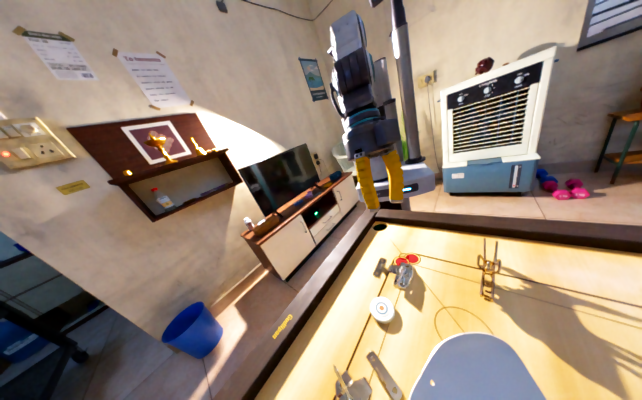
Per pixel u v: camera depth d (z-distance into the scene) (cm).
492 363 16.4
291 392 21.6
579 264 23.4
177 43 101.2
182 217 104.4
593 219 90.0
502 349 16.5
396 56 59.3
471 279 26.4
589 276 21.9
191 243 108.1
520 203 117.6
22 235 67.0
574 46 102.3
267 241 107.5
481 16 117.4
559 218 97.3
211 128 115.3
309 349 25.3
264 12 143.1
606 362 15.8
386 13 146.7
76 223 76.2
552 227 27.7
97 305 183.3
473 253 30.2
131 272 89.0
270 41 147.8
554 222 28.4
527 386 15.0
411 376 19.3
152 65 93.4
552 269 23.9
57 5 71.8
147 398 85.5
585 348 16.9
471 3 117.2
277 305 110.0
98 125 79.6
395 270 31.3
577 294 20.7
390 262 34.7
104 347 130.2
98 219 80.7
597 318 18.4
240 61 129.0
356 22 32.4
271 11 148.0
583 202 101.3
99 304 184.6
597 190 105.6
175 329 95.7
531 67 94.3
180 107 102.8
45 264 154.5
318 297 31.6
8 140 63.3
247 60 133.0
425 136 176.7
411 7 135.7
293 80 167.7
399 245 38.1
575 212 97.2
